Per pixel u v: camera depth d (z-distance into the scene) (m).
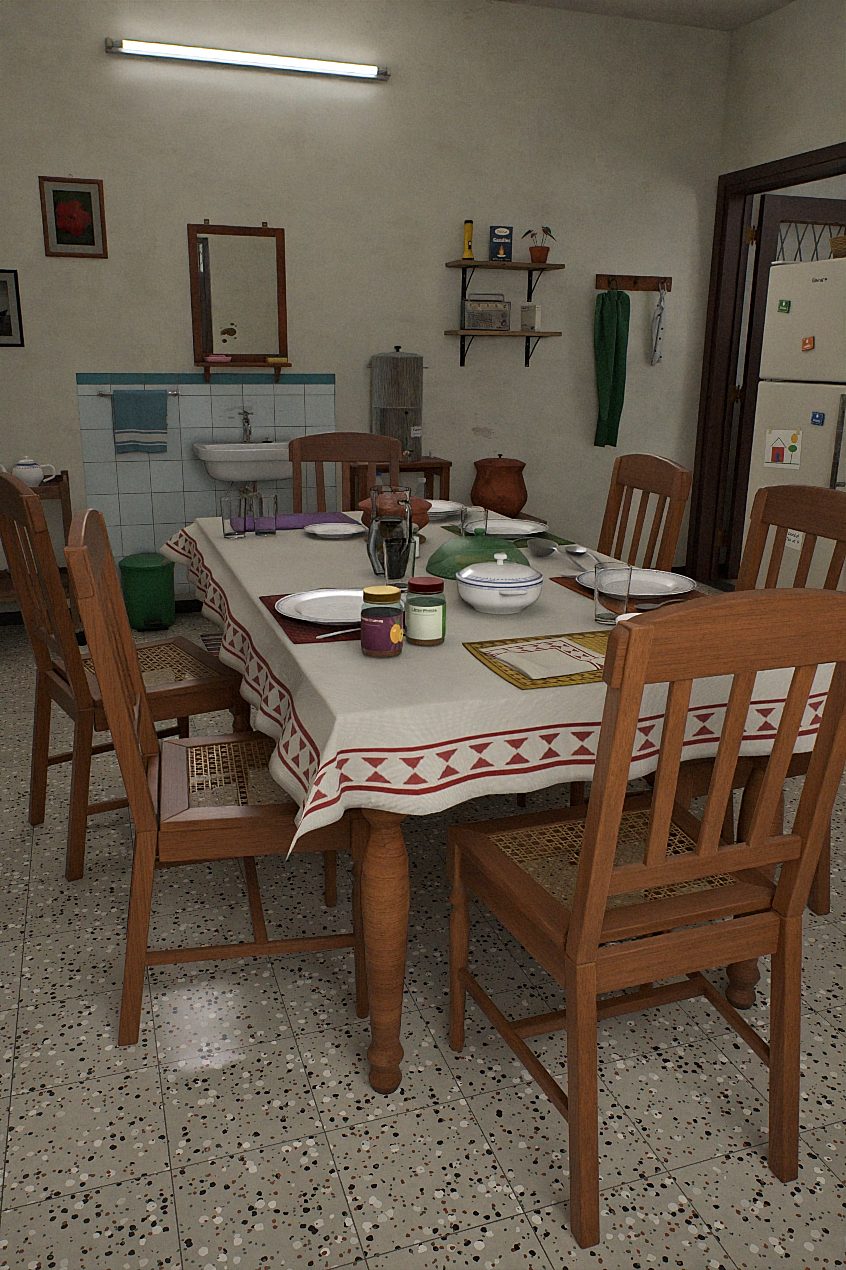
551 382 5.165
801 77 4.540
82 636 4.278
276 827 1.772
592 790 1.272
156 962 1.804
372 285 4.735
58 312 4.326
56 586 2.206
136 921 1.765
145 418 4.470
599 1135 1.631
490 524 2.895
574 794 2.425
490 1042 1.849
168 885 2.379
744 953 1.481
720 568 5.815
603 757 1.238
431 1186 1.528
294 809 1.779
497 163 4.775
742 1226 1.463
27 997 1.963
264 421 4.731
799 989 1.500
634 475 2.947
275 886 2.380
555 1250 1.421
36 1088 1.722
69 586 4.198
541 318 5.055
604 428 5.270
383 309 4.782
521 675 1.576
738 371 5.511
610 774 1.231
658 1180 1.543
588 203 4.975
